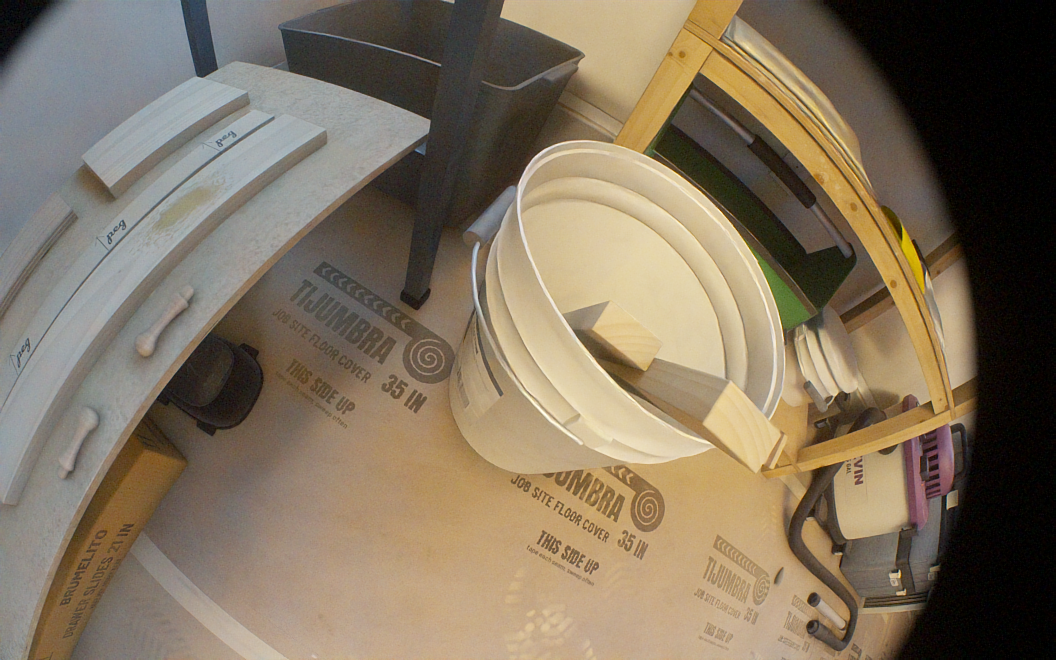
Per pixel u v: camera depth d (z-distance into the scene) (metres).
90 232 0.244
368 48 0.393
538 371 0.262
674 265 0.389
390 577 0.468
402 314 0.607
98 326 0.200
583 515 0.539
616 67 0.536
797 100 0.198
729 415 0.102
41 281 0.217
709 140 0.539
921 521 0.236
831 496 0.539
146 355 0.212
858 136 0.249
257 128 0.311
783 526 0.588
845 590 0.505
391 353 0.581
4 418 0.154
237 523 0.456
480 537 0.506
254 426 0.508
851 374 0.419
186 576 0.410
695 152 0.503
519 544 0.510
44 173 0.269
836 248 0.370
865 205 0.174
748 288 0.299
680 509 0.566
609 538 0.531
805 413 0.575
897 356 0.434
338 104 0.345
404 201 0.685
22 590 0.124
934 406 0.178
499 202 0.332
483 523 0.514
